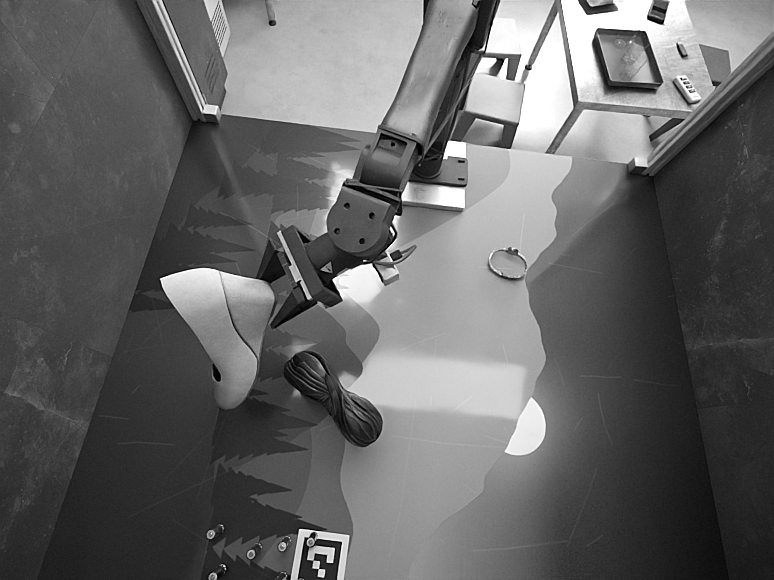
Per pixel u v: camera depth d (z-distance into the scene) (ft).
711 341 2.498
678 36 5.737
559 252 2.894
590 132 6.938
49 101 1.774
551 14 6.462
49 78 1.761
